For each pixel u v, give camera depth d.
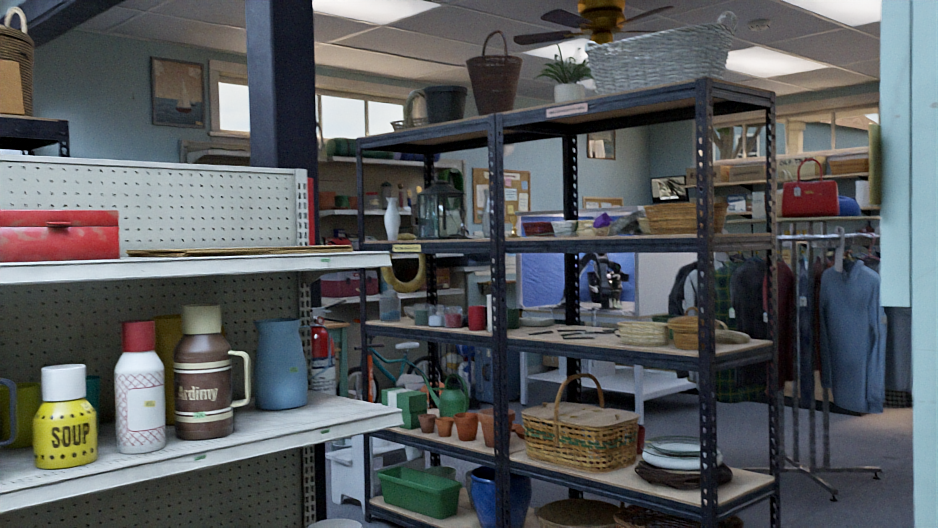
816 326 4.633
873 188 0.528
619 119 3.402
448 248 3.512
